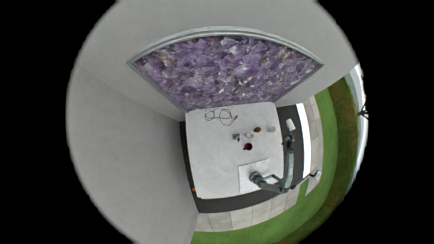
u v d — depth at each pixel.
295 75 0.499
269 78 0.575
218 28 0.205
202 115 1.111
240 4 0.126
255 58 0.383
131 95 0.522
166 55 0.295
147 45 0.205
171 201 0.707
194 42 0.269
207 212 1.259
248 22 0.208
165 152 1.056
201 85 0.606
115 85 0.324
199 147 1.016
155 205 0.428
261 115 1.102
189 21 0.190
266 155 0.971
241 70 0.486
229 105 1.129
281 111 1.854
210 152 1.001
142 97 0.614
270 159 0.954
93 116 0.152
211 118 1.101
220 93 0.771
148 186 0.506
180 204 0.849
